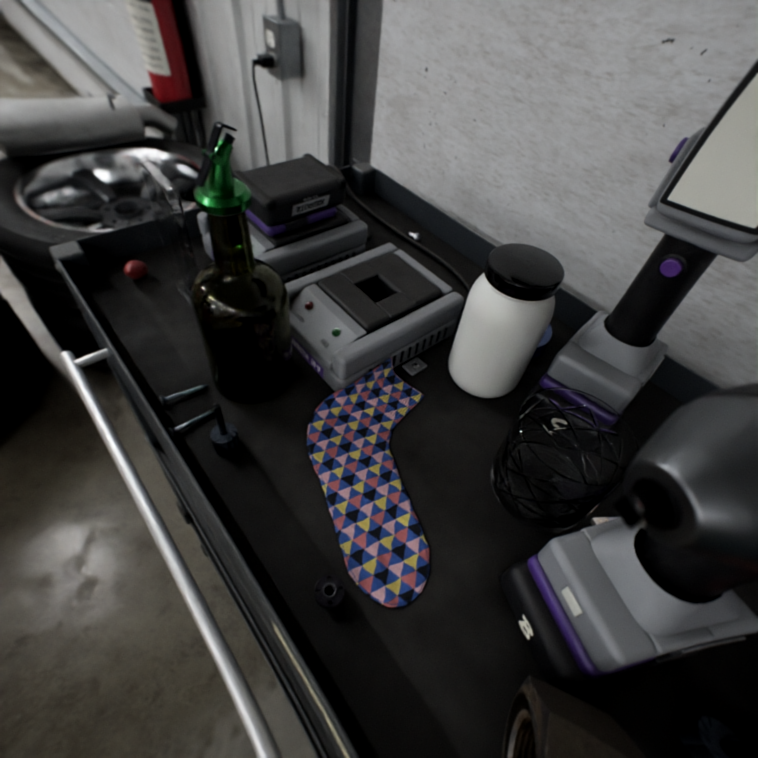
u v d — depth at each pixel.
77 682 0.974
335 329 0.451
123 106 1.410
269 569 0.350
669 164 0.588
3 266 1.788
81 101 1.386
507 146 0.748
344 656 0.317
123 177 1.521
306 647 0.319
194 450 0.411
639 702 0.318
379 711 0.300
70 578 1.091
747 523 0.144
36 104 1.333
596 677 0.287
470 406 0.471
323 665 0.313
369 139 0.994
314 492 0.394
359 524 0.376
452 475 0.416
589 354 0.422
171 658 1.003
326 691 0.304
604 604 0.278
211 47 1.509
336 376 0.446
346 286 0.486
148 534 1.168
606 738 0.247
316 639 0.323
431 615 0.339
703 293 0.619
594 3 0.587
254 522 0.373
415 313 0.472
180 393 0.444
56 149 1.342
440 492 0.404
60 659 0.996
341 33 0.902
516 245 0.408
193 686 0.975
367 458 0.417
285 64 1.136
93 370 1.496
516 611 0.333
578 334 0.439
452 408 0.467
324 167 0.556
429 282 0.503
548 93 0.664
